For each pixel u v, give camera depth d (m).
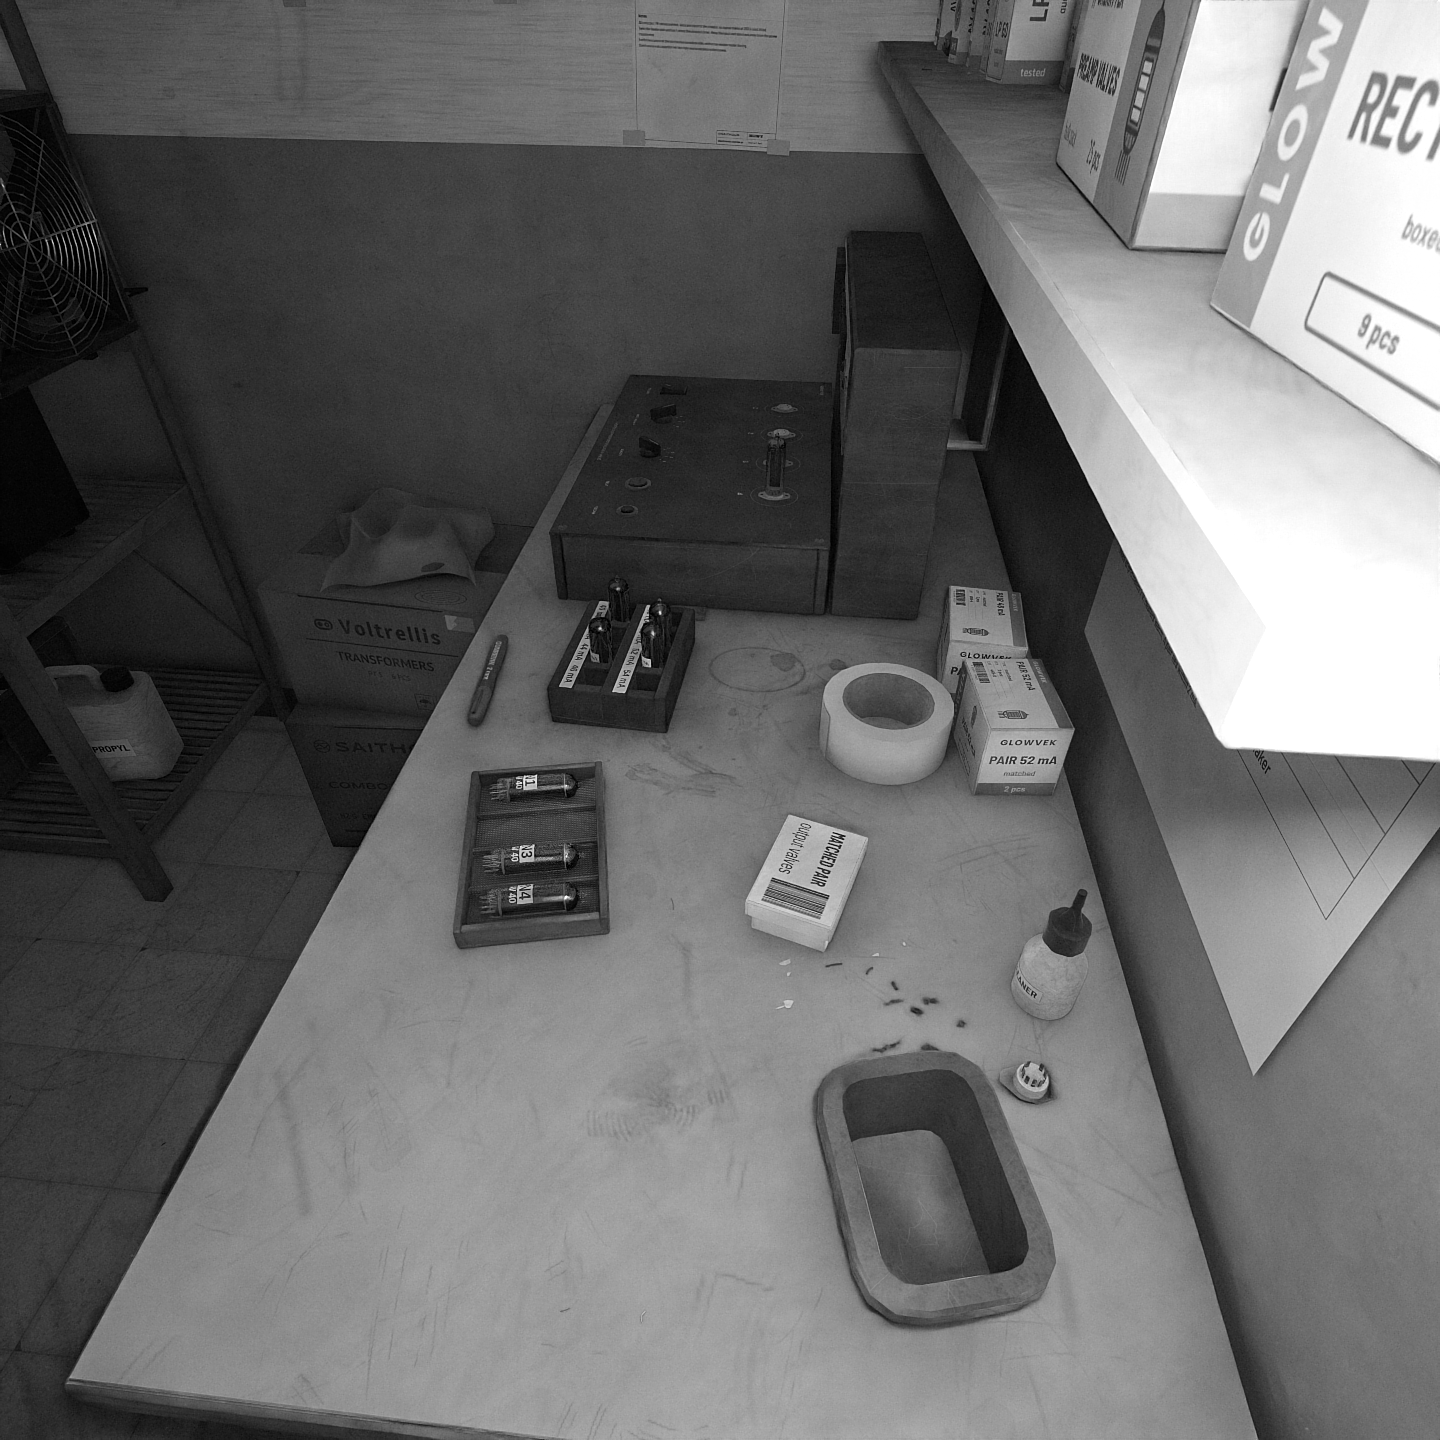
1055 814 0.760
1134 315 0.213
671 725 0.846
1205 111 0.241
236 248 1.450
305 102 1.311
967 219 0.365
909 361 0.813
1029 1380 0.453
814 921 0.629
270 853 1.783
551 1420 0.438
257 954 1.599
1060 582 0.882
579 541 0.963
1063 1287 0.485
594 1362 0.457
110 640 2.007
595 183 1.343
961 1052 0.591
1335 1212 0.402
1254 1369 0.457
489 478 1.667
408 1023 0.604
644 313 1.454
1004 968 0.641
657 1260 0.493
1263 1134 0.463
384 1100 0.562
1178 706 0.591
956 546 1.118
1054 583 0.902
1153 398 0.170
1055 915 0.577
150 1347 0.460
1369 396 0.163
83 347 1.313
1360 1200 0.386
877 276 1.006
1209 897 0.531
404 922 0.668
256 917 1.662
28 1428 1.077
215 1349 0.460
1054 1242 0.502
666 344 1.482
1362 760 0.400
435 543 1.478
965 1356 0.460
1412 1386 0.349
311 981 0.628
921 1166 0.531
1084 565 0.812
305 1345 0.461
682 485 1.049
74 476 1.716
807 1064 0.583
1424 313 0.150
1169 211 0.256
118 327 1.379
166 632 1.977
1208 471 0.145
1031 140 0.444
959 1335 0.467
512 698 0.875
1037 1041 0.597
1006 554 1.116
